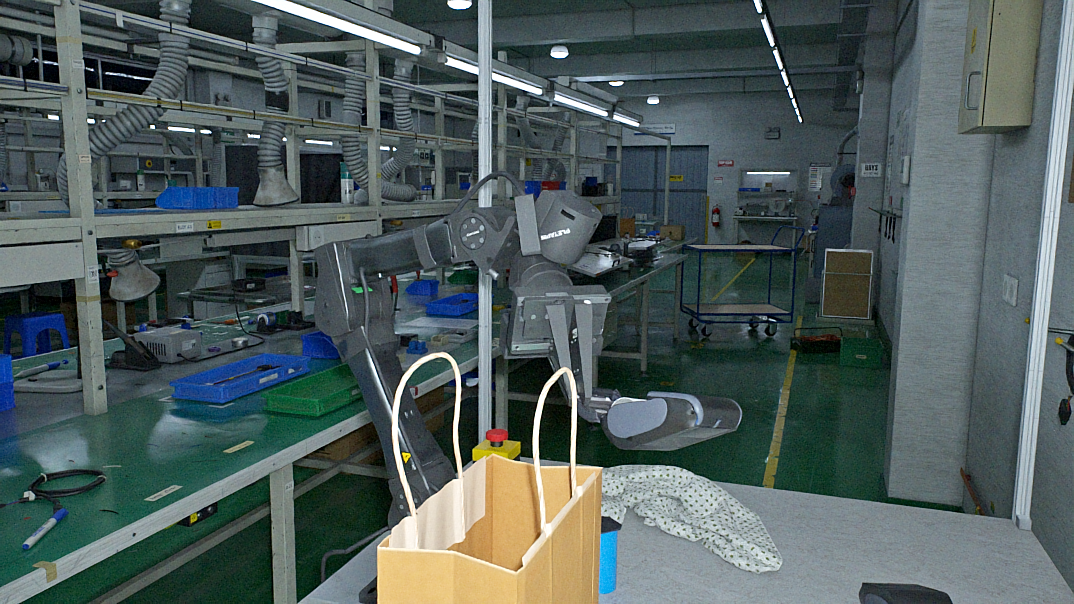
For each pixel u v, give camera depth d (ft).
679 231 29.501
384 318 3.500
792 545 3.871
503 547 2.384
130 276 9.121
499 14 31.765
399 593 1.765
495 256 2.925
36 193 19.026
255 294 14.168
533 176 19.954
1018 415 7.941
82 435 6.265
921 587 3.207
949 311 10.301
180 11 8.213
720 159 56.379
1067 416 5.575
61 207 19.650
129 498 5.032
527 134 18.304
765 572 3.597
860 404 17.125
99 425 6.522
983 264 10.070
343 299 3.340
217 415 6.821
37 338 19.051
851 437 14.857
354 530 10.662
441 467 3.370
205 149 37.448
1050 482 6.782
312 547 10.160
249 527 10.735
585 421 15.664
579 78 36.449
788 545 3.870
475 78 14.859
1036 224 7.704
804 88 46.941
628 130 58.332
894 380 10.862
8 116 18.324
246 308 24.039
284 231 11.080
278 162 9.807
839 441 14.614
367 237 3.487
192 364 8.724
